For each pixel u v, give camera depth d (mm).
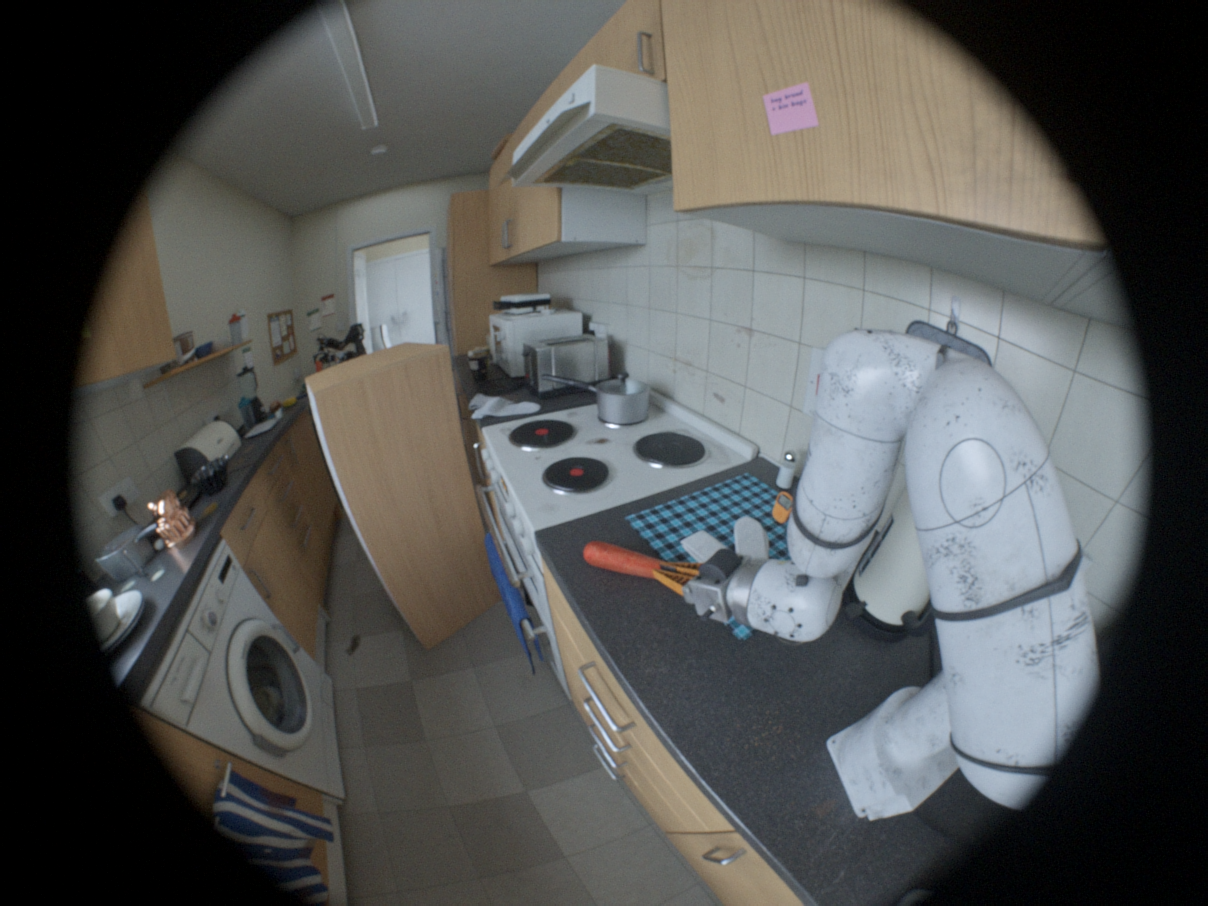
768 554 560
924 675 277
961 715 66
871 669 325
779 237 583
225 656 380
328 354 1976
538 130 538
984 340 291
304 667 782
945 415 85
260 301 1432
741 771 248
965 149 88
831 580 276
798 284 638
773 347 762
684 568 448
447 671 1175
